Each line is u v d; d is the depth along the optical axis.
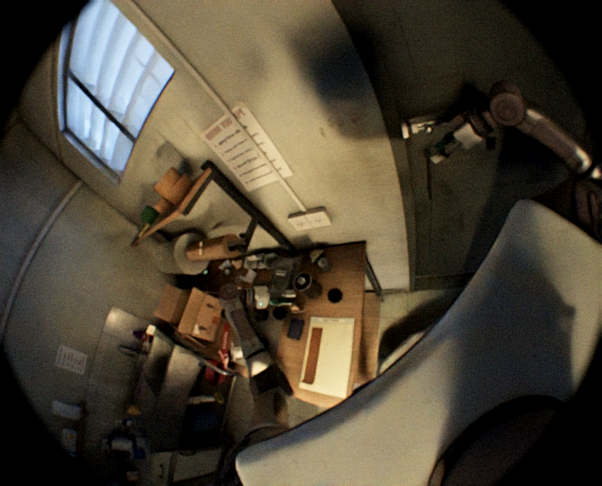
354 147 0.466
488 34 0.134
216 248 0.728
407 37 0.241
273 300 0.651
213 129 0.486
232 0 0.178
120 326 1.029
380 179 0.534
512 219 0.071
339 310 0.701
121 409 0.766
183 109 0.428
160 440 0.634
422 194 0.646
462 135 0.259
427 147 0.482
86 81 0.305
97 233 0.984
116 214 1.135
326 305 0.743
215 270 1.346
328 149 0.491
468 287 0.077
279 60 0.303
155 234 1.372
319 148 0.495
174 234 1.259
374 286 1.089
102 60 0.252
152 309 1.318
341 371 0.552
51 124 0.387
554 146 0.111
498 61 0.173
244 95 0.388
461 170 0.497
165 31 0.217
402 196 0.560
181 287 1.611
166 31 0.218
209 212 0.898
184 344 1.502
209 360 1.477
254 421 0.222
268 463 0.062
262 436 0.166
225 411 1.167
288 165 0.570
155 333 1.226
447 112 0.349
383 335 1.173
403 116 0.428
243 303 0.559
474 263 0.924
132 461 0.492
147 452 0.530
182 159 0.611
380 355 1.101
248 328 0.497
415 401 0.056
